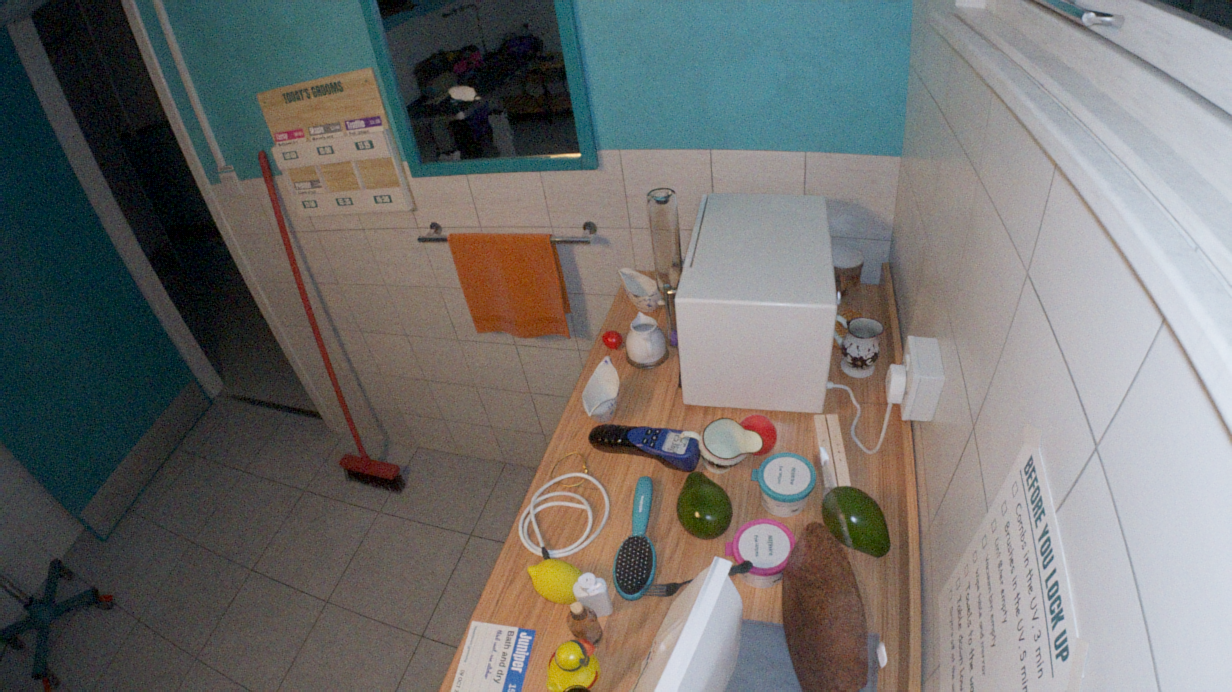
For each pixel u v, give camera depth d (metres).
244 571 1.923
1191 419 0.209
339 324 1.963
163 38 1.359
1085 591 0.286
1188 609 0.185
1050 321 0.394
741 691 0.672
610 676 0.715
